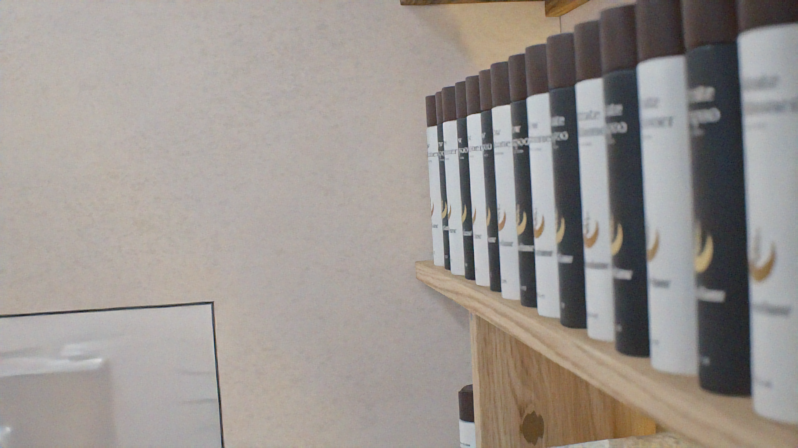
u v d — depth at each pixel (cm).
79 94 129.5
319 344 134.5
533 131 77.9
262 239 133.0
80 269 130.4
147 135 130.8
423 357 136.2
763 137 42.7
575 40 66.7
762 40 42.3
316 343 134.4
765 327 43.4
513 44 135.9
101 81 129.8
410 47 134.3
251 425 133.8
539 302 79.0
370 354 135.3
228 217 132.4
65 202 129.9
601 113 65.1
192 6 130.8
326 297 134.3
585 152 66.4
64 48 129.0
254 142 132.4
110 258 130.8
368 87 133.9
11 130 128.7
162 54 130.6
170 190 131.4
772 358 43.1
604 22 60.3
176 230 131.7
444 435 136.9
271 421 134.1
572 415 103.8
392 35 133.9
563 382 103.5
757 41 42.5
